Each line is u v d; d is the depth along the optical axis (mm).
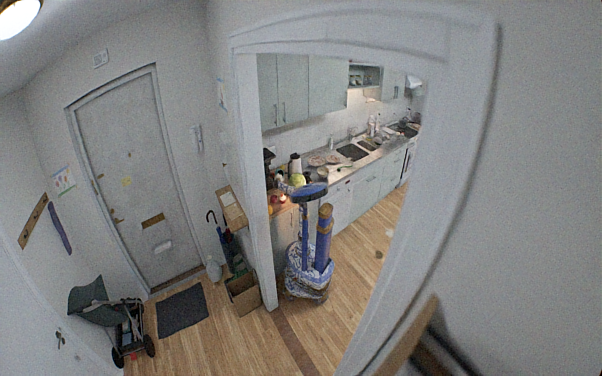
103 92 1097
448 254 261
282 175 2176
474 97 166
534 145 105
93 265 1373
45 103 649
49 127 741
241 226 1527
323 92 1954
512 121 131
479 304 205
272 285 1843
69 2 288
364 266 2405
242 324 1906
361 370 605
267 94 1625
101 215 1367
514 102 122
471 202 212
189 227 2163
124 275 1669
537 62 74
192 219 2010
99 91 1067
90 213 1247
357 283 2234
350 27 314
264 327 1891
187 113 1598
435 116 239
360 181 2566
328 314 1979
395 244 372
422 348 323
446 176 236
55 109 749
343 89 2093
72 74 786
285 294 2039
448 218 240
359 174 2487
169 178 1824
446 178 237
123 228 1642
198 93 1590
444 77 208
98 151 1251
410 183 311
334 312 1990
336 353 1654
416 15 203
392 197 3413
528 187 122
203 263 2414
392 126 3485
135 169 1562
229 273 2392
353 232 2857
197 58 1461
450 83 195
